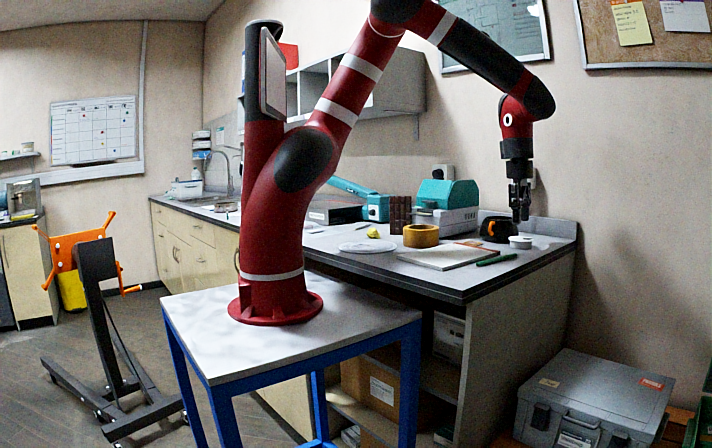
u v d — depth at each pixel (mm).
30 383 1576
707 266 719
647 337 878
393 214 1203
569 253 1021
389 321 749
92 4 2361
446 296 713
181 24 3301
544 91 778
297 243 778
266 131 735
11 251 2131
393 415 1078
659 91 770
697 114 690
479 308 731
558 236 1087
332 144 782
